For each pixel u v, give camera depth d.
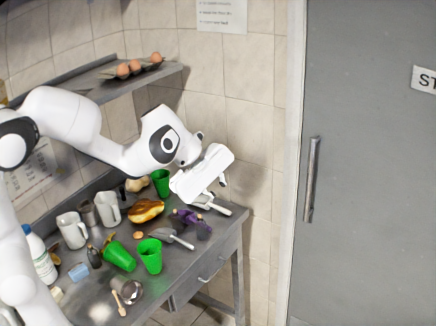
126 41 1.368
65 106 0.671
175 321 2.218
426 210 1.145
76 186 1.484
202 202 1.536
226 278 2.017
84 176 1.502
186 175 1.040
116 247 1.246
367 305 1.561
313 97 1.129
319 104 1.134
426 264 1.268
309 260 1.593
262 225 1.618
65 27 1.089
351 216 1.335
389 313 1.515
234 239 1.508
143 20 1.256
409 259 1.300
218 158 1.071
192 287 1.351
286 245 1.593
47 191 1.359
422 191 1.114
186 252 1.330
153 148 0.880
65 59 1.171
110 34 1.295
